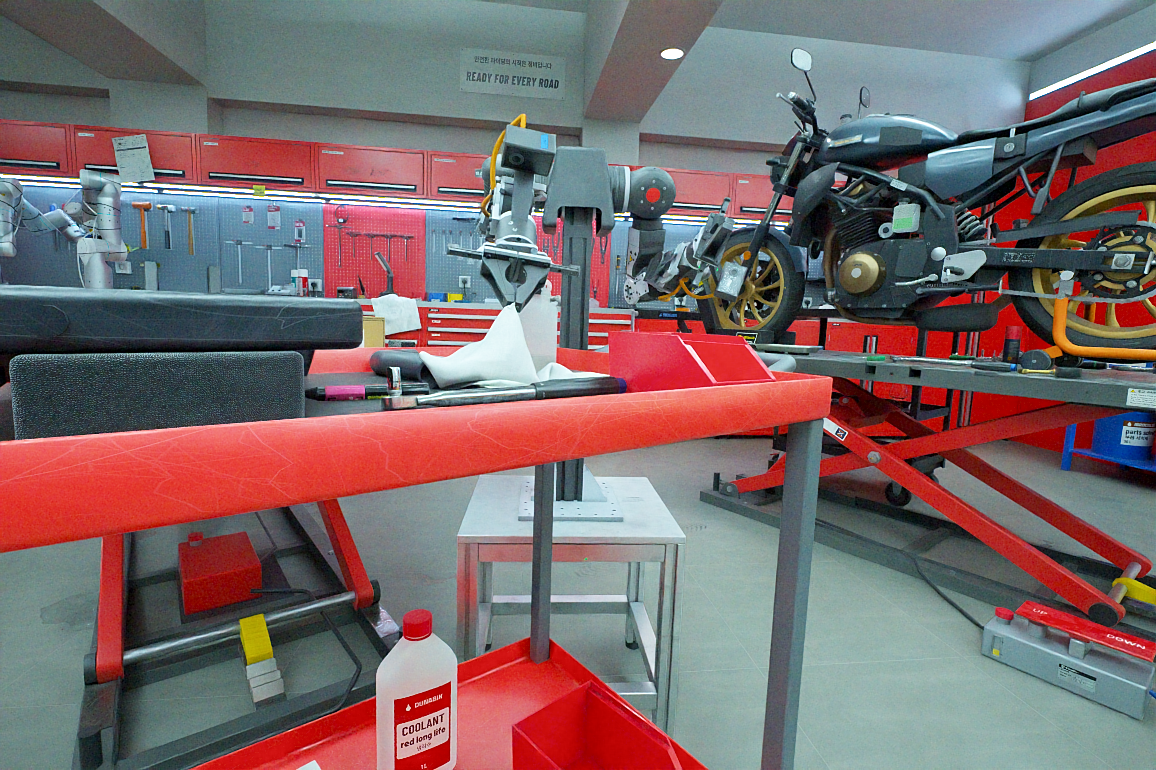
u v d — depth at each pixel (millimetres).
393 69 3878
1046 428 1755
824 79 4286
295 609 1462
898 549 2092
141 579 1735
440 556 2032
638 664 1436
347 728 856
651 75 3314
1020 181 4568
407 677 732
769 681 640
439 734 764
